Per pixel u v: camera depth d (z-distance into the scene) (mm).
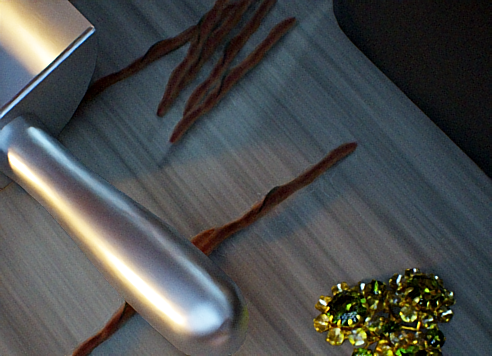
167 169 370
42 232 360
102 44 390
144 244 318
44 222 361
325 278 355
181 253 317
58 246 358
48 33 363
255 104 381
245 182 369
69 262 356
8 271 354
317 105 381
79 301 350
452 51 336
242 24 394
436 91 358
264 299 352
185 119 372
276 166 371
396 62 368
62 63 342
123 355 344
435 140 377
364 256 359
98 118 378
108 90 382
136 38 391
